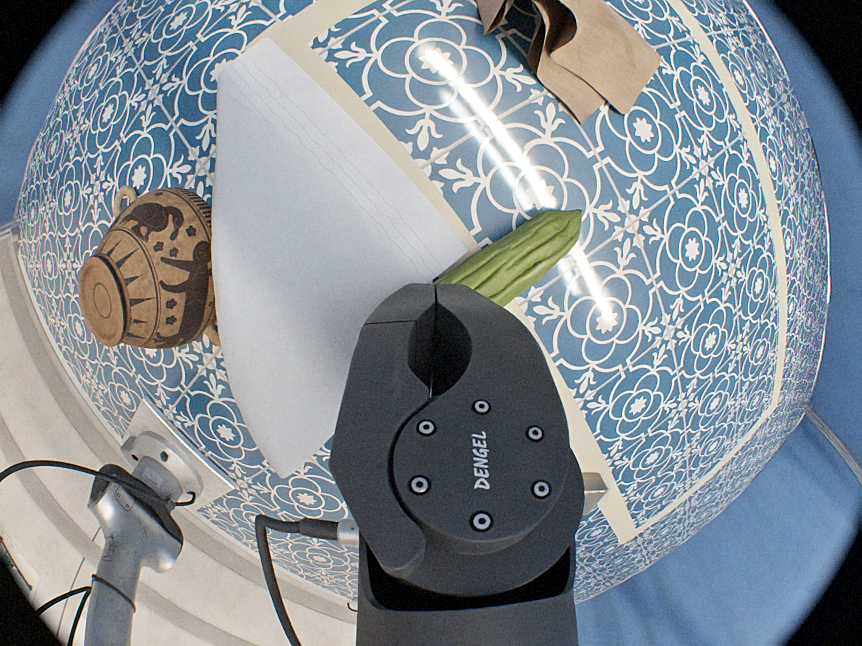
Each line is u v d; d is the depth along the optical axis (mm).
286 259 168
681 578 397
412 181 188
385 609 56
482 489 66
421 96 166
